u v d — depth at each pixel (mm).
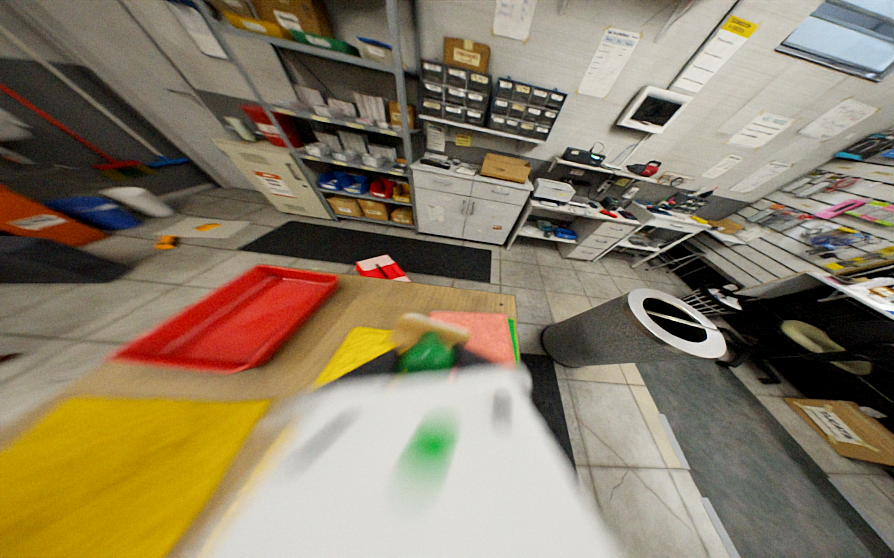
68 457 232
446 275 1666
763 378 1388
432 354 91
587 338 937
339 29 1058
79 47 1211
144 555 196
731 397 1267
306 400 64
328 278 459
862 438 1065
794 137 1349
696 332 796
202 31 1085
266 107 1134
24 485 214
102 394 276
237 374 319
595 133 1409
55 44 1187
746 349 1452
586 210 1663
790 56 1035
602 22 979
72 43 1194
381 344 392
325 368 347
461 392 56
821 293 1406
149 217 1583
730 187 1700
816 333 1222
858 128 1282
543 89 1129
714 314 1777
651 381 1255
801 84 1123
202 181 1964
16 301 986
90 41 1198
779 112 1238
